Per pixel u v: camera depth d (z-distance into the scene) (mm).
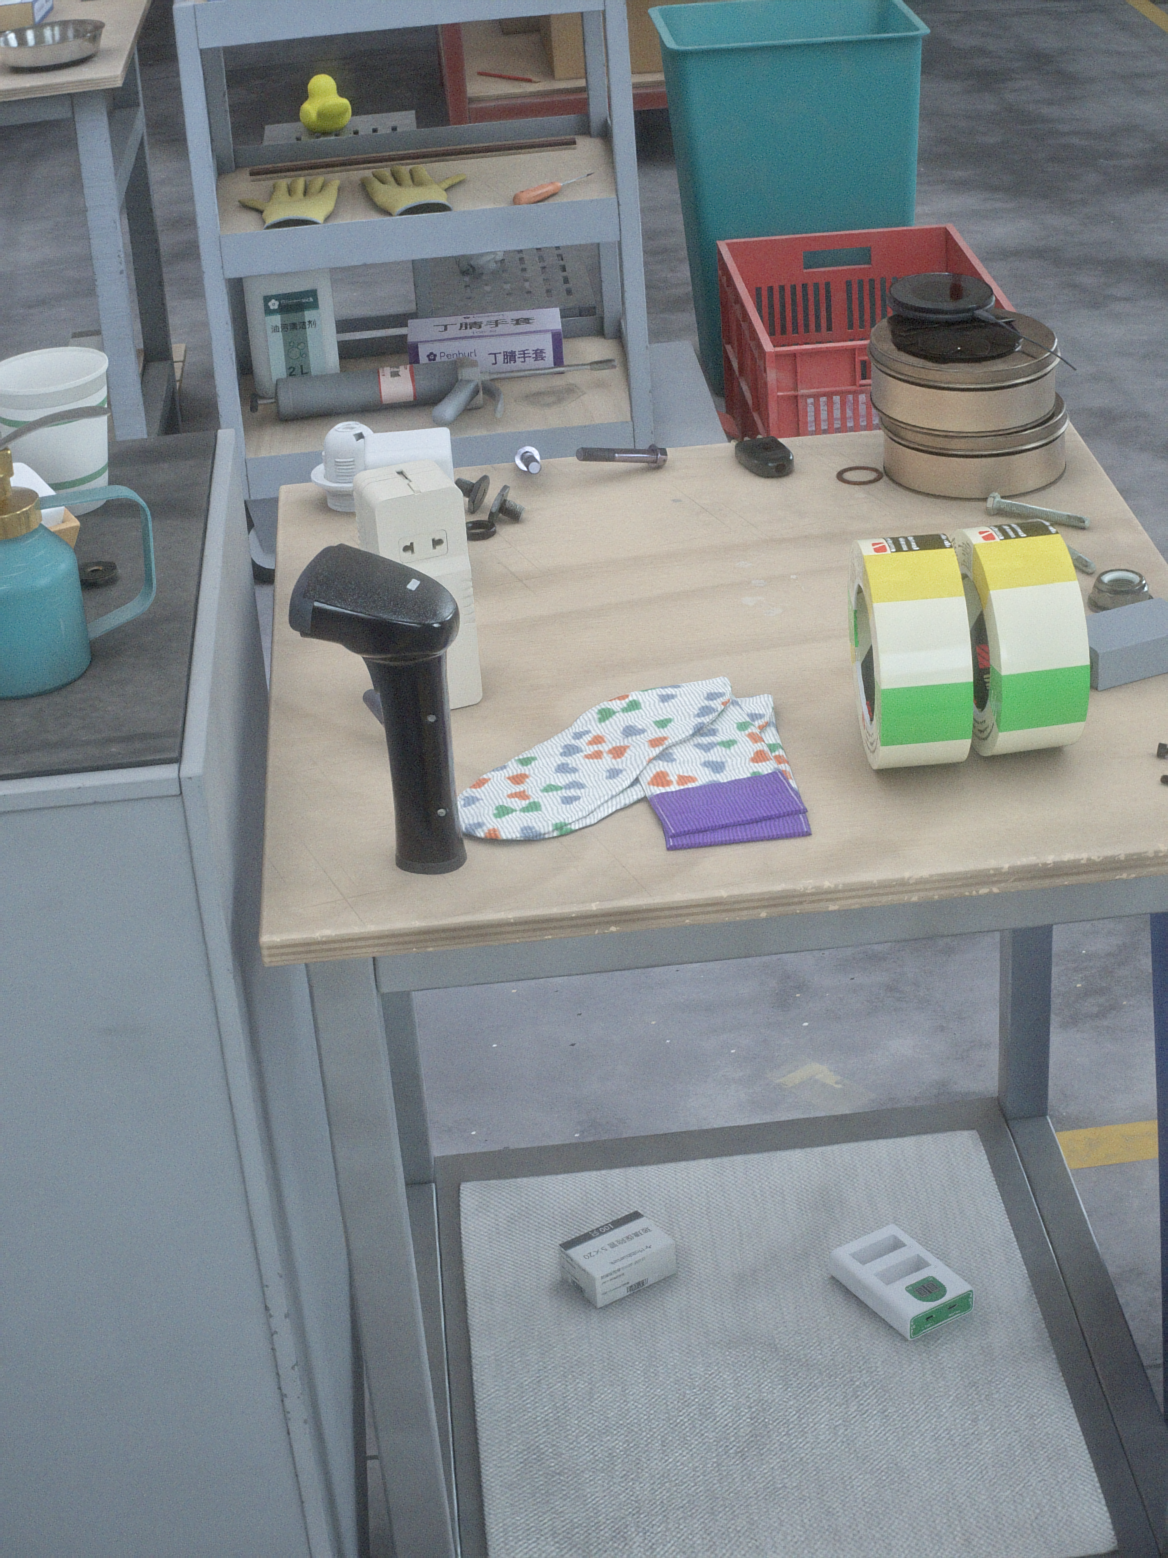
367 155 3929
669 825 1446
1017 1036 2131
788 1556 1743
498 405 3734
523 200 3609
